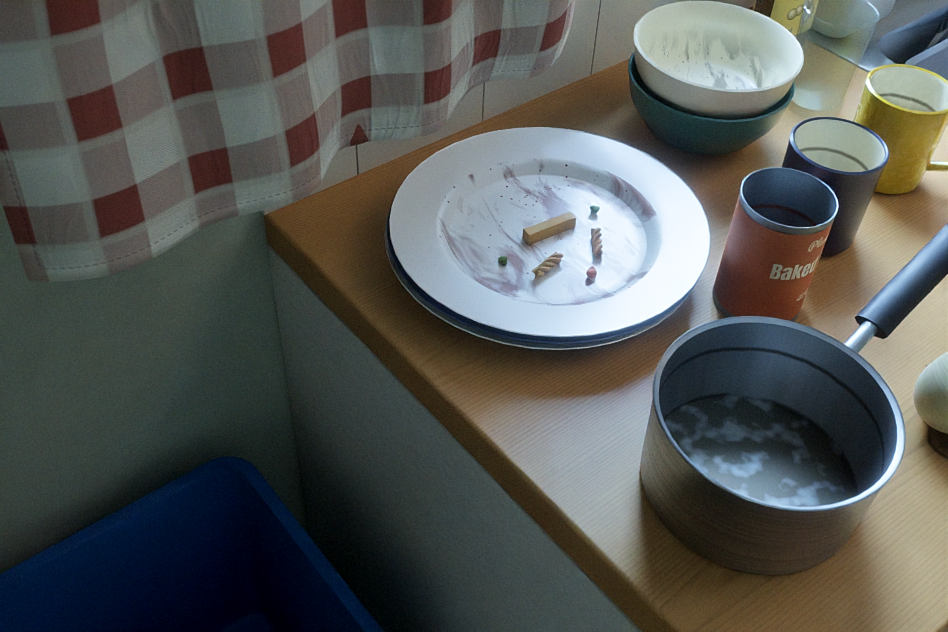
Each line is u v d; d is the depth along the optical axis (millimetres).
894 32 1180
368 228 895
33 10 454
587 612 725
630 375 783
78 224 534
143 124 529
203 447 1051
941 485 719
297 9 540
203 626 1133
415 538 957
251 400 1057
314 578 942
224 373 1005
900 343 818
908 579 664
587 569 695
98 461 963
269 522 991
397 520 977
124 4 485
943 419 719
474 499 801
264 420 1090
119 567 987
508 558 798
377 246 879
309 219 901
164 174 555
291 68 558
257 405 1068
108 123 511
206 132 560
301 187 612
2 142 495
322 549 1262
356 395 916
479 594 885
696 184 956
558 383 775
